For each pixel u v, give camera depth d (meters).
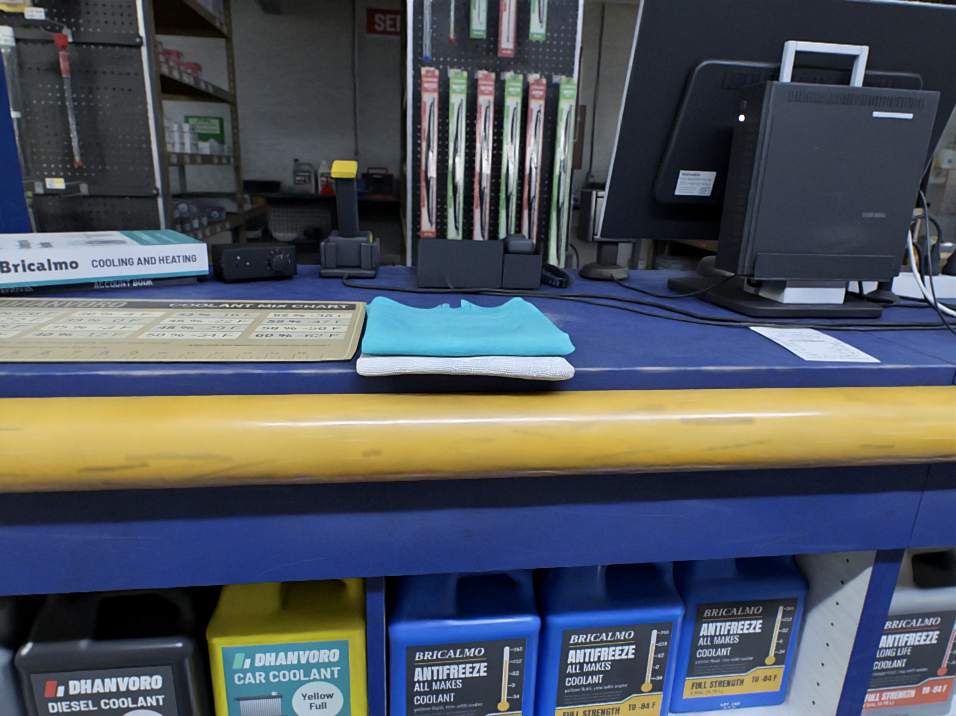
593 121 6.168
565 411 0.575
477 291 0.919
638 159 0.908
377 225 6.180
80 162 2.095
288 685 0.746
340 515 0.606
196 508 0.584
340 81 5.763
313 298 0.856
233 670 0.730
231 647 0.721
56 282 0.817
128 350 0.589
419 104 2.376
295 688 0.748
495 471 0.574
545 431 0.566
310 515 0.602
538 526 0.640
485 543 0.637
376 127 5.919
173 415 0.530
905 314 0.895
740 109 0.818
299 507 0.598
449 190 2.206
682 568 0.842
